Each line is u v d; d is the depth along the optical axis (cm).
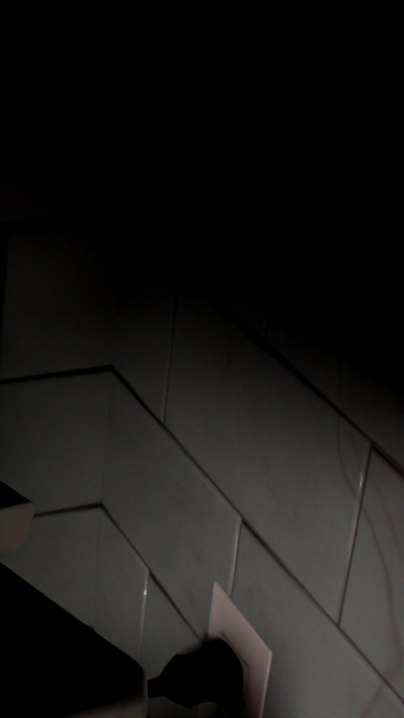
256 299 70.7
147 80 78.7
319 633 68.7
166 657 86.6
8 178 80.1
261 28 67.9
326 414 65.7
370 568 63.7
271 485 71.5
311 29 63.8
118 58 79.4
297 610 70.5
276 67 67.0
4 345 84.9
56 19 77.5
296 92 65.6
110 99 80.8
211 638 80.0
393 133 58.9
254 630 75.1
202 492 79.1
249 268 71.0
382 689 63.9
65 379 88.0
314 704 70.0
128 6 79.1
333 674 67.9
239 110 69.3
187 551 81.9
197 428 78.7
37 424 88.6
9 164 79.7
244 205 70.7
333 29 62.1
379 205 59.2
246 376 72.6
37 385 87.2
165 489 83.7
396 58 58.0
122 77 80.5
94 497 93.2
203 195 74.7
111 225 84.5
